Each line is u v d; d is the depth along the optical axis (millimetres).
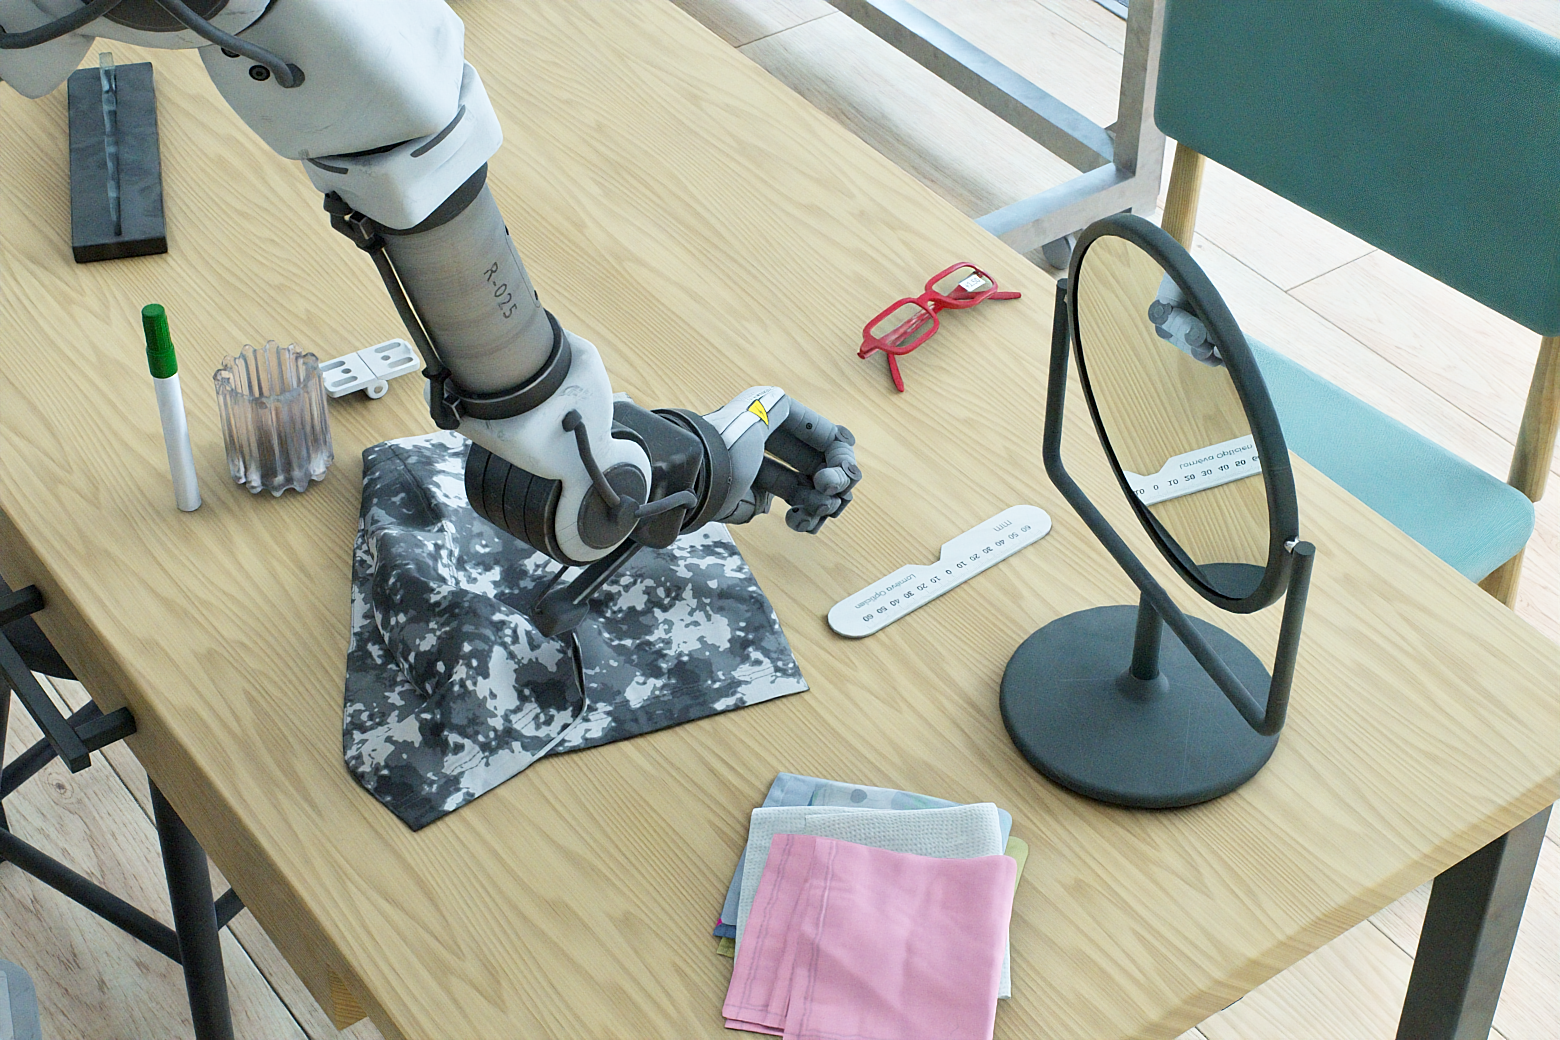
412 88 1031
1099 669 1385
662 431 1300
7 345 1630
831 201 1762
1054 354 1358
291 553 1481
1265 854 1309
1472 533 1936
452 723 1352
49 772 2387
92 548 1483
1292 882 1295
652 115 1845
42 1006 2179
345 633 1430
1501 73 1811
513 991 1239
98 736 1458
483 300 1140
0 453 1548
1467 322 2942
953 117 3271
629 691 1393
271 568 1471
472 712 1356
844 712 1385
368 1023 2168
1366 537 1498
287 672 1406
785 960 1242
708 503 1317
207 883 1979
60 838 2325
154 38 989
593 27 1940
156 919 2253
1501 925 1501
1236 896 1288
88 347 1629
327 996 1344
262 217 1742
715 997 1237
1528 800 1353
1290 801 1338
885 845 1290
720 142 1818
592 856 1305
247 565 1472
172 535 1492
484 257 1127
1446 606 1453
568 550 1244
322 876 1294
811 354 1629
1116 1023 1227
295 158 1055
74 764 1445
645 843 1312
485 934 1266
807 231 1734
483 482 1253
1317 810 1333
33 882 2285
